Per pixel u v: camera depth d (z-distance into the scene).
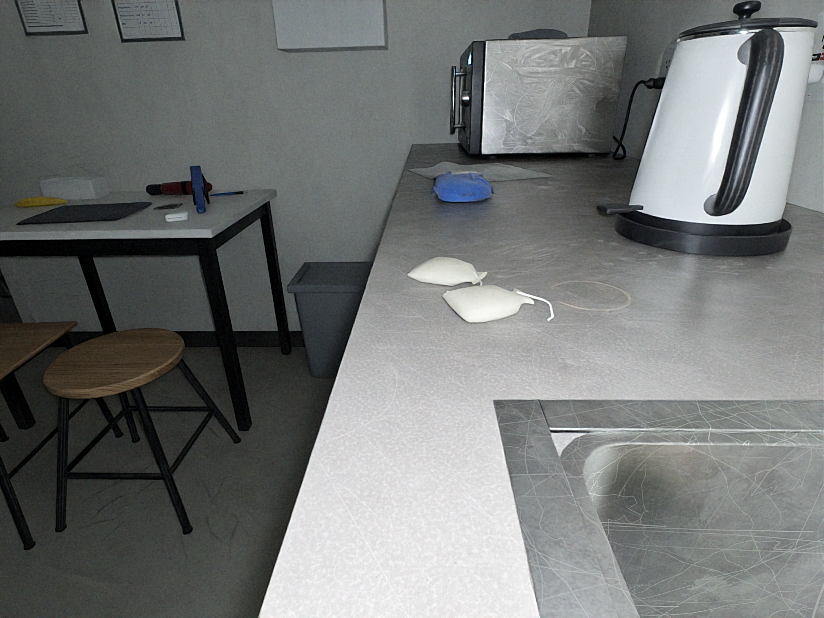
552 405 0.255
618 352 0.311
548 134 1.232
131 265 2.031
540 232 0.587
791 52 0.426
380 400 0.268
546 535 0.180
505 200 0.771
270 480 1.408
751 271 0.443
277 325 2.034
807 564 0.260
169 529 1.254
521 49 1.151
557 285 0.423
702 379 0.280
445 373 0.292
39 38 1.669
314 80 1.691
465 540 0.182
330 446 0.233
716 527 0.251
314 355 1.869
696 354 0.306
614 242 0.540
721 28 0.438
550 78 1.176
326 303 1.756
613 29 1.372
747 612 0.280
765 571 0.264
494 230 0.600
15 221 1.425
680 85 0.478
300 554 0.178
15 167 1.869
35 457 1.525
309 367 1.916
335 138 1.773
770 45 0.377
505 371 0.293
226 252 1.988
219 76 1.698
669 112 0.492
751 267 0.453
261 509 1.309
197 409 1.472
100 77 1.715
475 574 0.169
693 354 0.306
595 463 0.230
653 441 0.230
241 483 1.400
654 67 1.126
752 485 0.238
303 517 0.194
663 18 1.082
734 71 0.439
